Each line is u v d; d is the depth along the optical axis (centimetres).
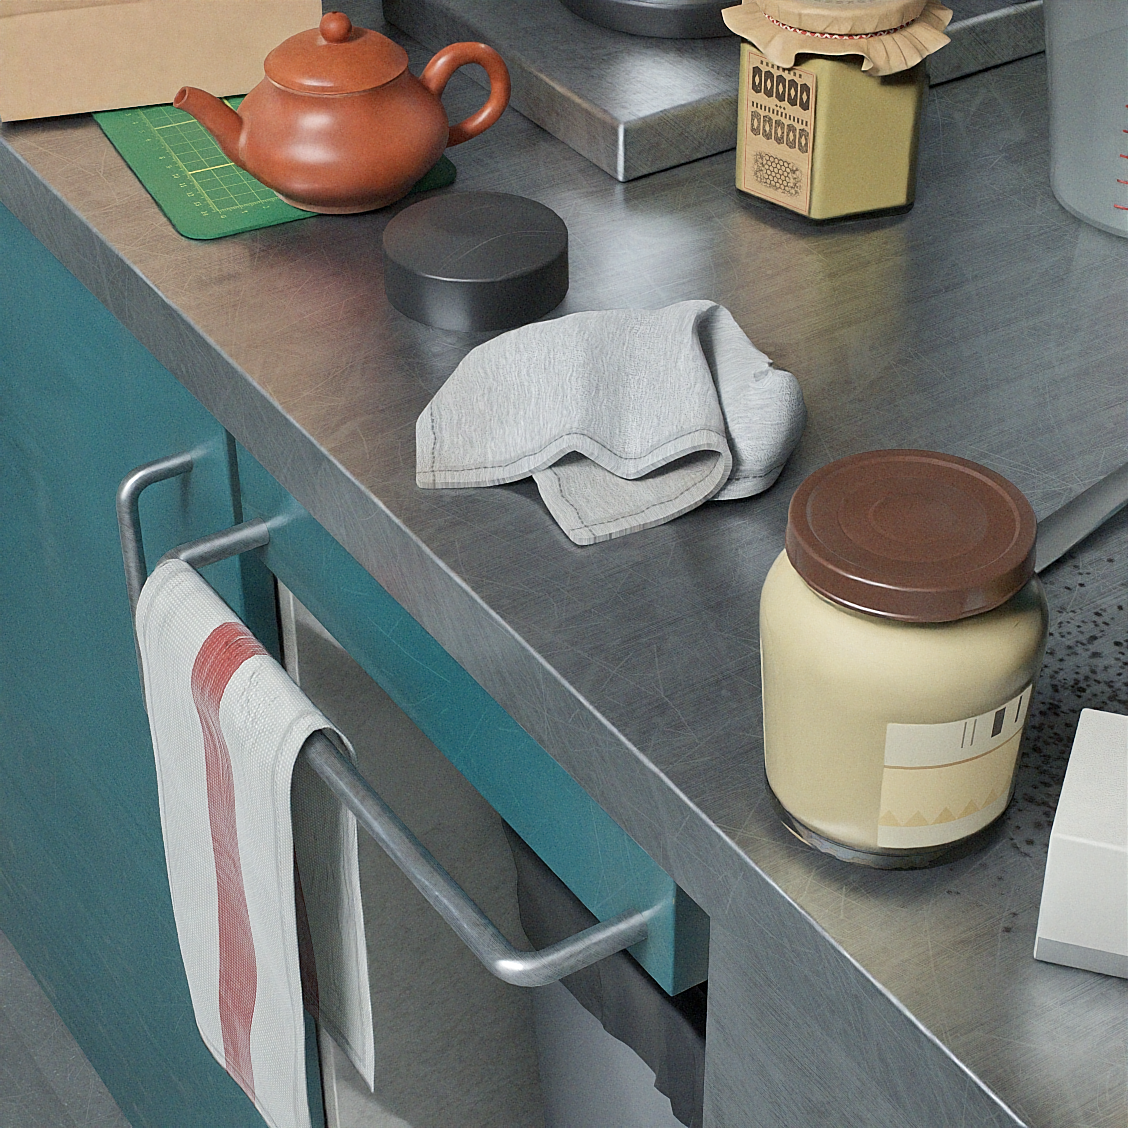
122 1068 166.6
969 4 121.7
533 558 90.2
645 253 108.2
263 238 109.6
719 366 95.2
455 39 122.0
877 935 74.6
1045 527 90.3
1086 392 98.9
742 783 80.2
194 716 104.5
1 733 164.5
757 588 88.6
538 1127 146.2
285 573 108.4
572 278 106.5
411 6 124.8
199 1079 150.1
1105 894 71.4
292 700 97.9
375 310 104.5
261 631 116.3
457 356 101.5
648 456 92.3
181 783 108.6
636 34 118.9
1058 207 111.3
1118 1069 70.3
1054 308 104.2
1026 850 77.6
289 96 108.1
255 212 111.0
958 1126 71.6
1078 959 73.1
